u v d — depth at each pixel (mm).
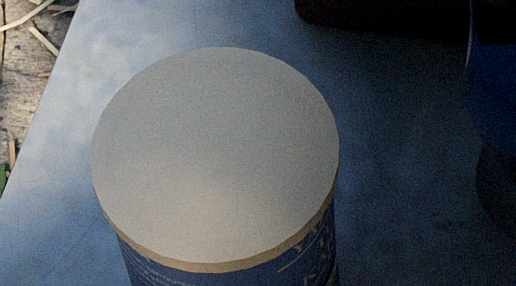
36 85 1557
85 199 592
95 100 616
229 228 465
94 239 582
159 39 625
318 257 494
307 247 480
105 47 628
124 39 629
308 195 464
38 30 1593
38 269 580
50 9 1596
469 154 570
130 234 470
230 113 486
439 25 588
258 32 617
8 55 1584
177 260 463
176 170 479
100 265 576
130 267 509
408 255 554
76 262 579
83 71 624
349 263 556
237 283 477
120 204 476
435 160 572
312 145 474
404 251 555
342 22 605
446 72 591
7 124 1539
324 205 465
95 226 585
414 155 574
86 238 583
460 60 592
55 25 1592
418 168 571
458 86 586
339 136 585
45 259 582
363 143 581
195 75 496
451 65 592
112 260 576
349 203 569
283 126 480
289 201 465
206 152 480
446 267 548
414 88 590
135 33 629
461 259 549
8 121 1541
